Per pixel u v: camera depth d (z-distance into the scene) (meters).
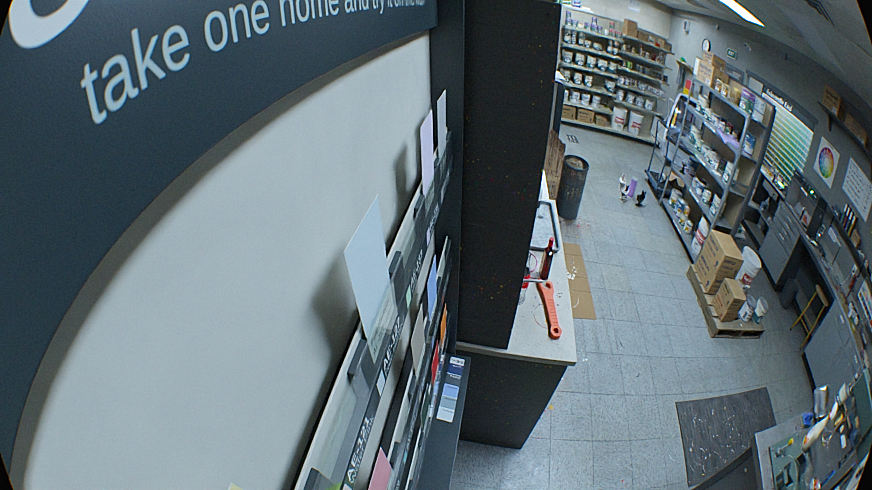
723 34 3.003
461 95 0.524
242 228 0.143
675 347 1.822
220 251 0.127
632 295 2.259
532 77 0.520
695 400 1.463
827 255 0.982
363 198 0.305
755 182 1.619
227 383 0.132
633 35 3.856
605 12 5.650
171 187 0.092
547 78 0.513
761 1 1.059
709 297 1.966
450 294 0.821
